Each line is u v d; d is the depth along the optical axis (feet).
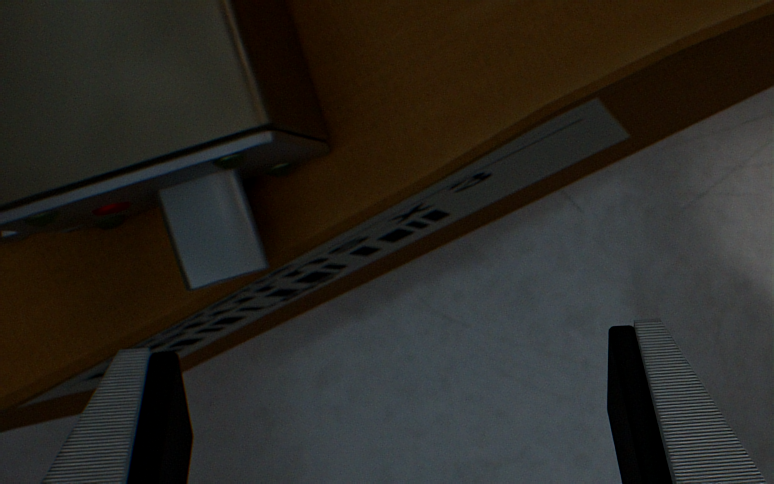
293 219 0.816
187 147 0.709
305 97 0.773
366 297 1.076
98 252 0.820
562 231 1.065
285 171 0.790
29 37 0.709
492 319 1.072
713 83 0.941
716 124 1.053
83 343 0.821
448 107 0.811
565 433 1.075
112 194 0.725
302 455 1.087
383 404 1.081
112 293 0.820
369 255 0.983
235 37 0.705
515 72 0.810
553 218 1.064
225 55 0.705
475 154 0.816
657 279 1.063
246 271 0.754
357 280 1.048
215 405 1.088
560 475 1.077
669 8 0.804
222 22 0.704
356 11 0.808
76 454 0.340
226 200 0.753
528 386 1.074
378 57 0.810
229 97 0.706
